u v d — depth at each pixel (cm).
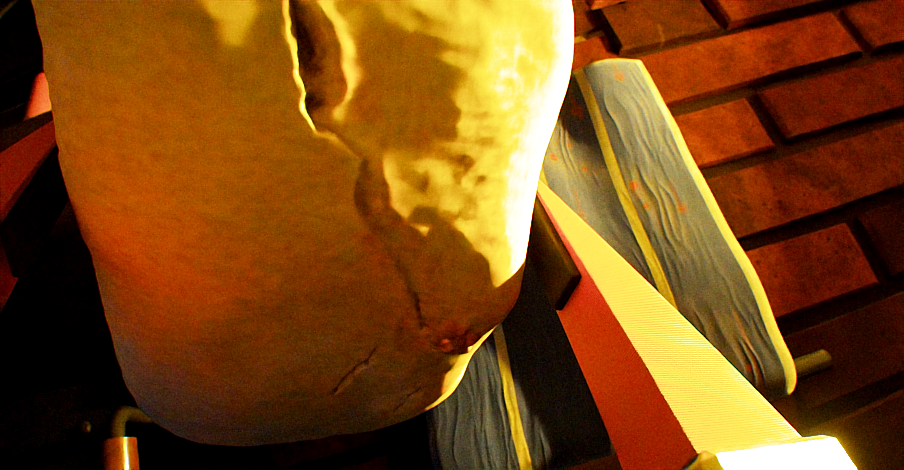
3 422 33.7
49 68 6.2
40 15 5.9
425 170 7.6
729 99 39.8
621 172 30.0
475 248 8.6
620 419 7.7
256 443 11.7
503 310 9.4
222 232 7.1
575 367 26.3
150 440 32.1
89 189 6.8
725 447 6.5
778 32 40.9
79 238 20.3
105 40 5.7
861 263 32.8
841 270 32.8
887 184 34.9
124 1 5.5
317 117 6.8
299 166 6.9
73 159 6.7
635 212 29.0
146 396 9.8
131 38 5.7
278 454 32.4
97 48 5.8
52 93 6.4
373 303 8.8
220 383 9.2
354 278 8.4
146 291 7.8
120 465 26.6
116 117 6.2
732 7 42.2
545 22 7.7
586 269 9.0
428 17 6.8
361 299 8.7
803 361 25.5
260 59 6.2
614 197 29.6
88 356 31.8
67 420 32.7
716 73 39.9
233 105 6.3
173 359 8.8
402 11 6.6
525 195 9.0
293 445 32.6
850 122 37.3
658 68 40.7
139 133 6.3
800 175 36.0
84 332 28.4
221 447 31.5
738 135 37.8
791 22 41.2
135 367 9.3
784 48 40.2
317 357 9.2
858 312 31.6
